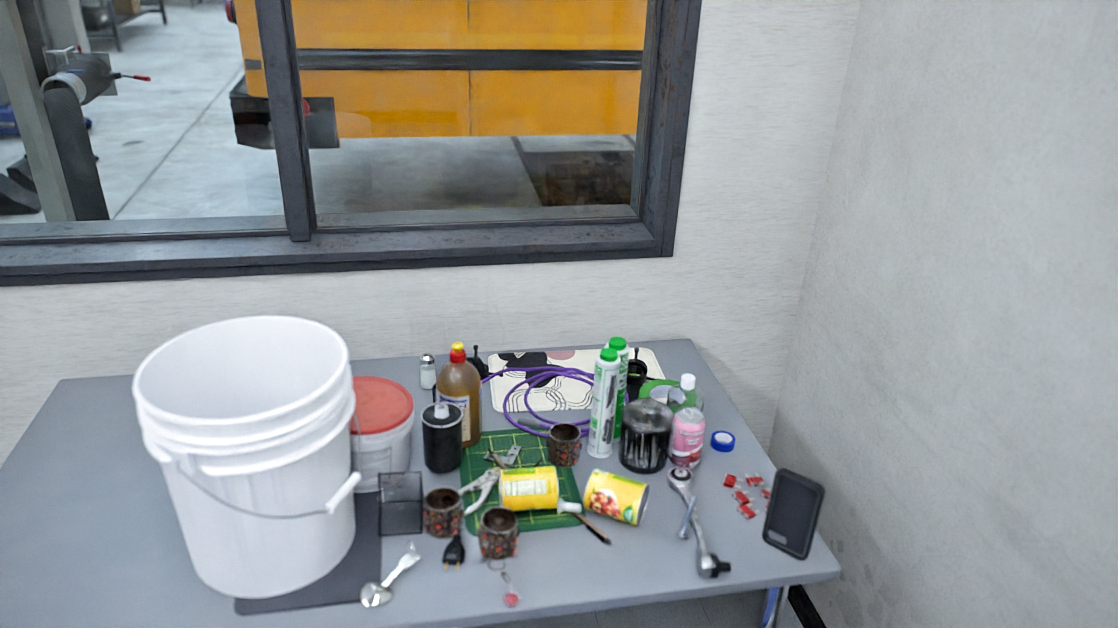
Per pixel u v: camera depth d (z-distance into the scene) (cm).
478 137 626.5
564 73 388.9
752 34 169.9
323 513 122.5
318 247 175.6
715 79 173.2
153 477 148.1
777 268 200.0
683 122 175.3
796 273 201.8
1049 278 124.1
